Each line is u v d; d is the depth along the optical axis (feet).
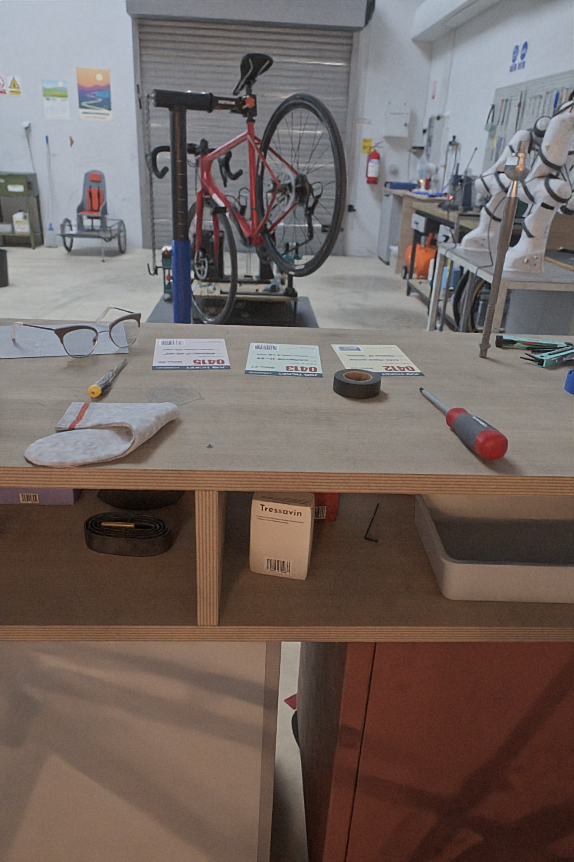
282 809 4.291
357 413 2.338
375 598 2.304
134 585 2.311
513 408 2.457
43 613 2.154
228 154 10.769
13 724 2.603
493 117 17.559
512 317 11.708
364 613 2.226
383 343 3.223
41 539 2.551
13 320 3.313
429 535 2.468
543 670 2.473
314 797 3.320
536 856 2.994
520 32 16.341
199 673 2.529
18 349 2.852
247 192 26.205
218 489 1.906
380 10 23.847
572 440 2.198
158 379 2.581
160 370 2.685
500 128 17.335
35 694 2.537
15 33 23.633
